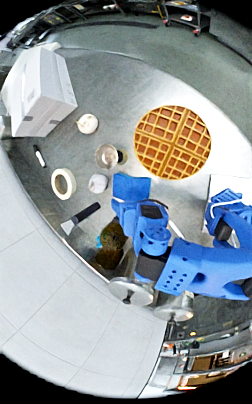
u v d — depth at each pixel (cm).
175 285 9.1
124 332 24.9
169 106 20.4
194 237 33.1
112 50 82.2
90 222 44.1
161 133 24.3
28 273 23.6
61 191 43.5
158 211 14.2
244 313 47.5
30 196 39.3
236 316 52.6
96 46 82.5
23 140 46.8
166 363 56.1
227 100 71.0
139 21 48.2
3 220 27.3
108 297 34.1
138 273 11.0
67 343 13.4
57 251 35.8
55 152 40.7
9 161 40.2
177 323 106.1
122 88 27.1
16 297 15.5
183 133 22.9
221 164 25.4
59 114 31.7
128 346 20.1
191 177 29.0
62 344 12.3
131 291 25.5
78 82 29.7
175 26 42.3
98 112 31.4
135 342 22.4
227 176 24.8
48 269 29.1
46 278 26.5
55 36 74.9
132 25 55.7
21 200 37.6
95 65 26.1
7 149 41.9
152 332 28.3
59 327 16.8
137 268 10.9
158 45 67.0
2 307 9.7
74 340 15.4
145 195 31.5
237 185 24.2
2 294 12.7
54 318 18.3
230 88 64.2
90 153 36.1
